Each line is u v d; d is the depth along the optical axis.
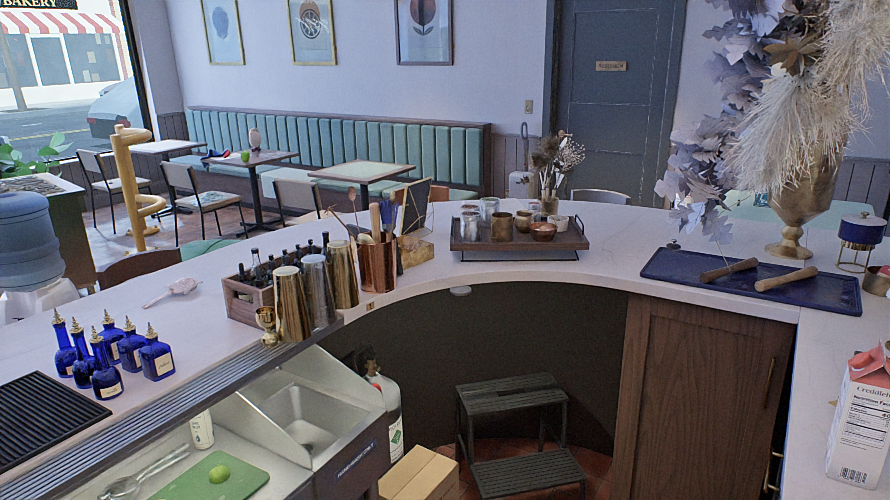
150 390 1.230
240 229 5.832
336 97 6.051
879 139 3.742
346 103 6.005
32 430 1.104
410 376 2.458
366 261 1.634
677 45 4.184
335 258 1.539
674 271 1.761
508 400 2.191
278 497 1.350
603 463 2.522
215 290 1.723
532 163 2.011
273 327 1.479
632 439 1.931
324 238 1.646
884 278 1.563
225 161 5.313
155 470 1.412
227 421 1.580
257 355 1.382
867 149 3.792
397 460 2.227
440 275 1.794
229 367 1.331
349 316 1.583
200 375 1.300
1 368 1.328
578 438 2.611
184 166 4.836
